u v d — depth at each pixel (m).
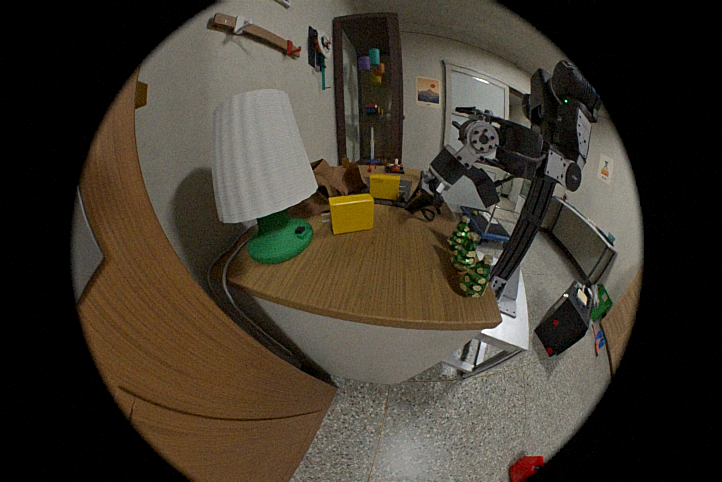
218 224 0.240
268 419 0.140
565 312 0.386
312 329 0.236
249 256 0.240
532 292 0.890
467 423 0.353
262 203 0.152
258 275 0.207
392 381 0.521
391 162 0.802
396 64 0.433
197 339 0.074
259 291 0.186
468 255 0.176
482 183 0.199
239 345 0.118
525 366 0.469
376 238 0.269
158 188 0.102
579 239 0.863
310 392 0.300
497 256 1.307
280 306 0.207
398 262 0.222
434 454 0.260
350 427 0.442
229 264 0.225
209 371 0.077
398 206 0.366
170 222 0.137
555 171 0.107
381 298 0.177
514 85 0.604
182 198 0.152
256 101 0.100
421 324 0.154
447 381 0.578
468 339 0.182
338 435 0.404
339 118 0.689
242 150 0.120
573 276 0.847
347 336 0.223
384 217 0.326
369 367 0.361
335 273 0.210
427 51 0.780
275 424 0.152
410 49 0.817
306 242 0.244
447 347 0.202
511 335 0.327
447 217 0.329
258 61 0.155
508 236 1.301
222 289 0.258
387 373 0.393
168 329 0.050
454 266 0.194
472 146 0.166
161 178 0.102
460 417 0.395
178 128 0.096
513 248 0.359
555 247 1.360
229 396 0.090
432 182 0.242
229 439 0.059
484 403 0.410
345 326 0.199
